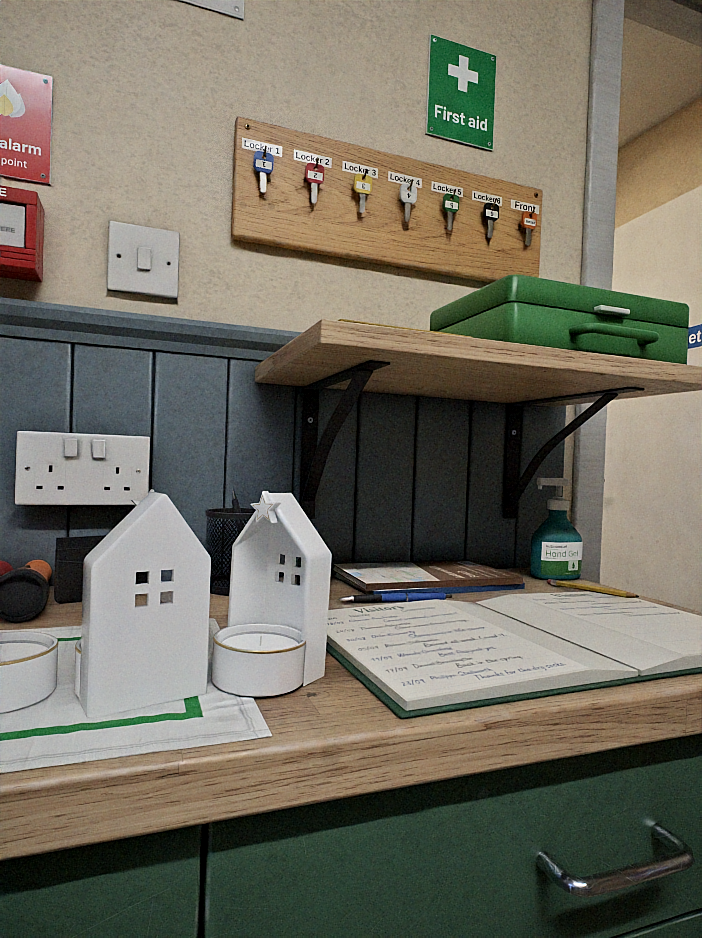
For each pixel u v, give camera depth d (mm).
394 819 375
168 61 749
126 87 732
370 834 369
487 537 930
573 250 984
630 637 520
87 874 311
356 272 847
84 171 718
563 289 641
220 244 778
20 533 697
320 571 424
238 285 788
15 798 280
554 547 834
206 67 766
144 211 744
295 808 351
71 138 712
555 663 442
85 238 720
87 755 308
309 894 355
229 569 753
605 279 992
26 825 282
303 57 811
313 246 804
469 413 919
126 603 359
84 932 311
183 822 308
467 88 899
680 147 2104
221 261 779
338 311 839
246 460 790
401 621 551
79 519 719
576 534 850
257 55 789
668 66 1889
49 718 347
